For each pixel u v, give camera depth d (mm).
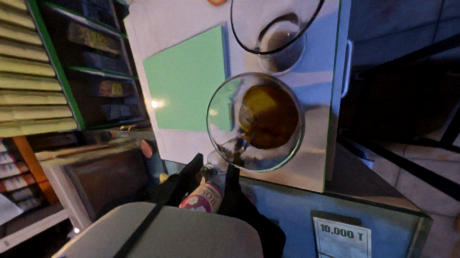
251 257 52
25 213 690
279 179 188
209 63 182
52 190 740
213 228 61
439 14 565
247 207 86
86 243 51
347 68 190
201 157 137
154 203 78
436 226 746
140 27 249
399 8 609
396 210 133
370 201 148
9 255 1372
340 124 840
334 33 119
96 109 992
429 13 574
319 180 161
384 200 147
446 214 713
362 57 711
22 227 594
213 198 218
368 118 766
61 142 807
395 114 707
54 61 642
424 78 628
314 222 179
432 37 586
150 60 244
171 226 60
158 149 347
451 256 748
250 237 59
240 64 171
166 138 310
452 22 553
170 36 218
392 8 619
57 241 1480
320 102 139
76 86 898
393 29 634
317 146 152
